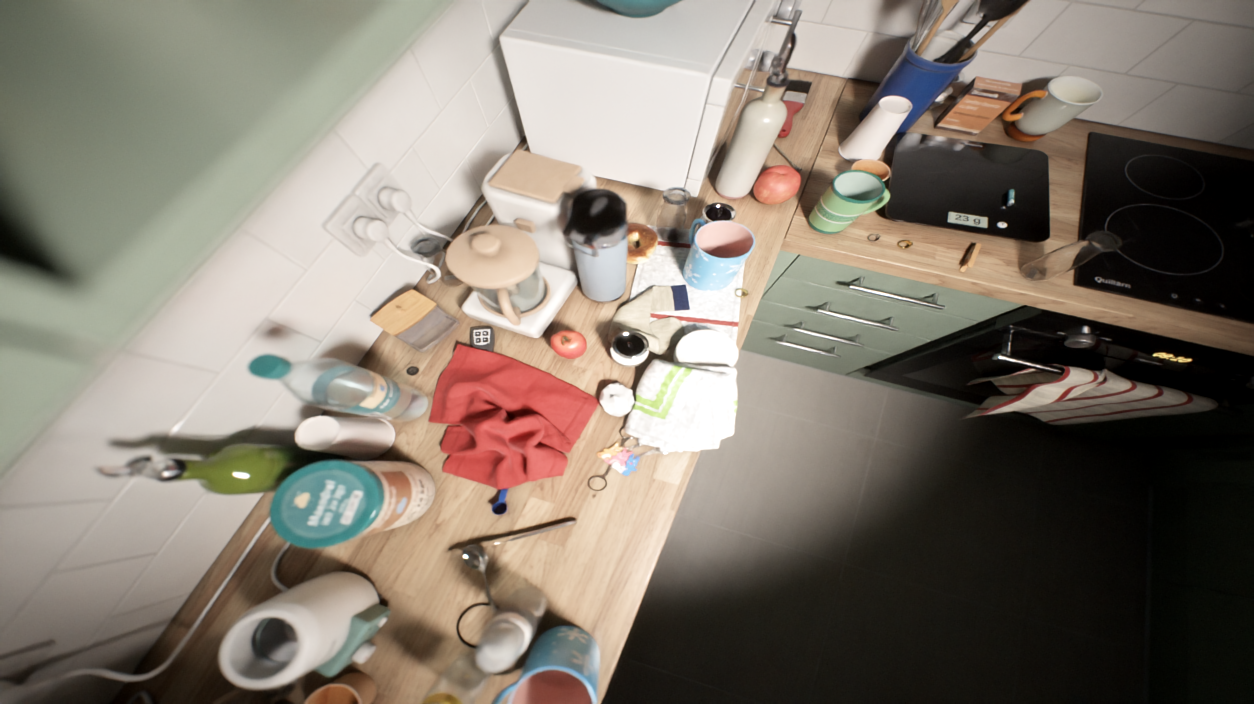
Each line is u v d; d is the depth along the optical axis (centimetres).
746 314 72.8
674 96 60.3
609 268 60.0
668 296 73.1
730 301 73.3
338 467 48.7
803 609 135.2
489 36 65.7
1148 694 125.6
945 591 136.7
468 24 60.7
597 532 60.6
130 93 14.9
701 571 139.3
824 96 91.3
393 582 58.6
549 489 62.8
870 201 68.1
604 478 63.0
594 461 64.2
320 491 47.8
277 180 15.4
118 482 43.4
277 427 59.7
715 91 57.8
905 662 129.9
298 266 52.0
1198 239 76.8
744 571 139.2
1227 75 74.7
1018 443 153.3
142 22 16.3
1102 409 98.2
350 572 59.1
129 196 13.3
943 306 85.0
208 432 50.3
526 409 66.6
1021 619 133.7
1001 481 148.6
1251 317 71.2
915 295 89.2
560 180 55.4
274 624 51.2
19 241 12.7
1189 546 126.7
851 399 159.6
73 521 41.1
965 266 75.5
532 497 62.4
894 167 80.6
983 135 87.0
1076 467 150.1
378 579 58.7
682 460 64.2
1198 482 131.1
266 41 15.8
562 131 73.1
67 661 46.3
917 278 78.6
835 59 90.1
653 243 74.8
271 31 16.0
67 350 12.1
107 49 15.7
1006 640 131.7
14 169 13.7
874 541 142.1
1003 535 142.4
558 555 59.6
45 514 38.8
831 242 78.0
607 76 60.2
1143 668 128.9
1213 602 117.2
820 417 157.3
